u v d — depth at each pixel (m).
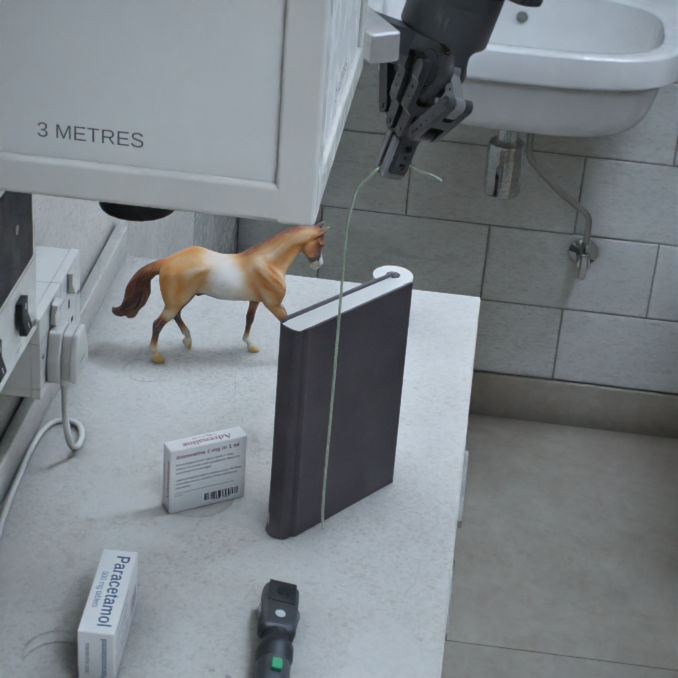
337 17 1.030
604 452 3.198
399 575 1.583
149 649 1.470
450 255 3.134
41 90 0.989
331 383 1.569
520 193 3.059
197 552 1.592
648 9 2.726
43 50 0.977
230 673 1.451
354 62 1.177
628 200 3.041
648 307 3.139
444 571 1.593
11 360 1.333
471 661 2.659
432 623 1.526
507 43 2.806
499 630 2.729
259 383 1.858
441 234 3.116
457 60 1.401
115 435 1.751
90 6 0.961
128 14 0.960
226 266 1.831
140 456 1.721
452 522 1.661
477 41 1.402
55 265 1.669
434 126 1.415
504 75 2.535
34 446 1.715
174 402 1.813
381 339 1.600
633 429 3.257
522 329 3.190
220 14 0.954
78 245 1.900
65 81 0.984
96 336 1.920
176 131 0.991
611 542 2.954
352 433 1.625
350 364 1.579
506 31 2.800
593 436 3.243
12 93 0.992
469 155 3.036
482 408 3.273
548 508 3.029
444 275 3.155
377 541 1.626
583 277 3.052
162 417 1.786
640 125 2.972
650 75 2.538
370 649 1.490
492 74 2.536
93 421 1.771
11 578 1.540
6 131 1.004
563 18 2.780
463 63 1.405
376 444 1.663
